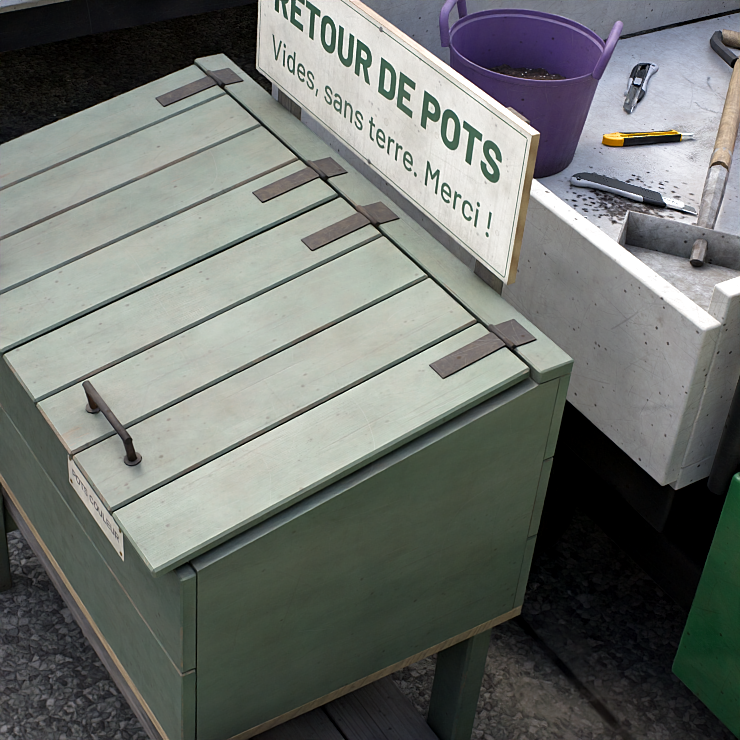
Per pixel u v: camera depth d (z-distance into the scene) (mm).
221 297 1778
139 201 1931
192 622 1548
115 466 1593
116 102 2104
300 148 1987
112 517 1635
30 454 1862
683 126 2676
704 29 3019
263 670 1672
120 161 1999
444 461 1634
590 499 2421
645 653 2487
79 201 1942
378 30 1789
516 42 2569
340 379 1659
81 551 1789
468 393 1625
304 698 1753
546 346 1678
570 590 2590
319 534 1583
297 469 1567
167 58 4064
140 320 1761
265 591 1588
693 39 2976
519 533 1809
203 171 1966
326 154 1980
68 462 1722
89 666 2371
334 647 1726
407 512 1651
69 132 2061
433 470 1633
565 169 2517
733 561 1880
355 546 1633
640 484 2043
